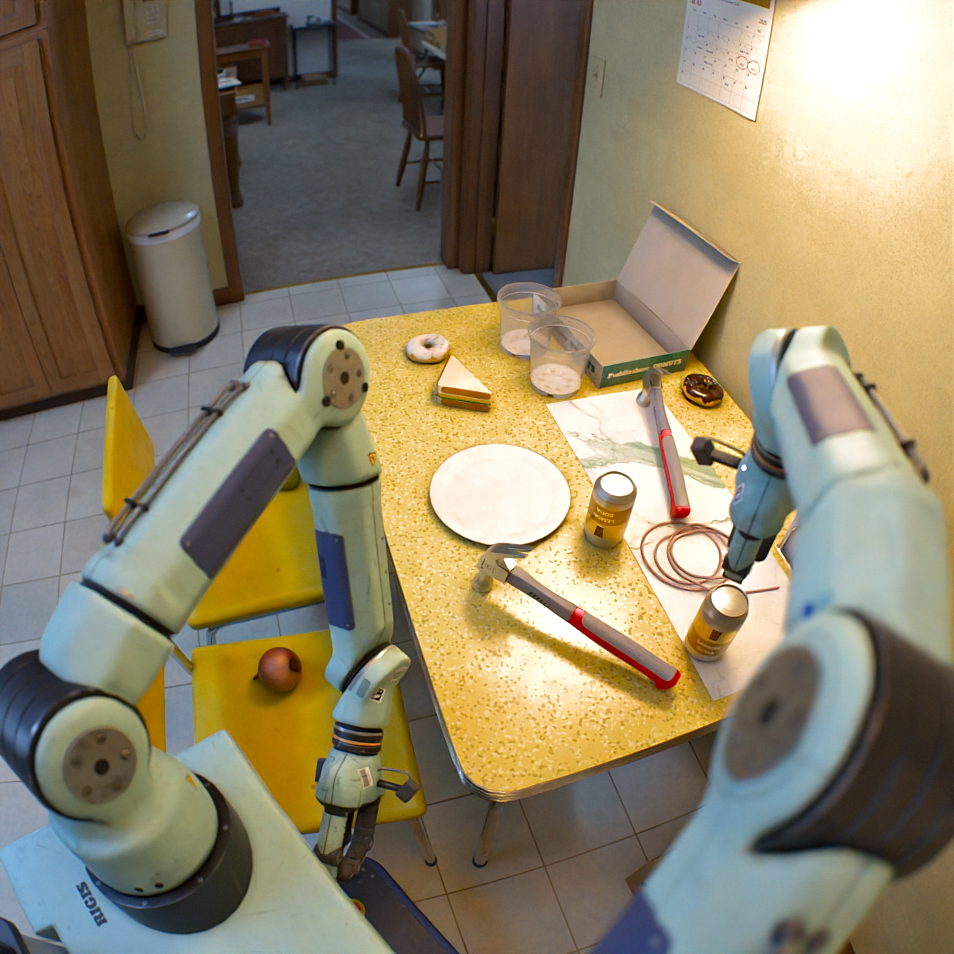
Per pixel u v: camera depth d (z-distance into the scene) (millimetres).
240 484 545
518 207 2894
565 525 1110
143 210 2332
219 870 500
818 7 801
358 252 3269
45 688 419
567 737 855
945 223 743
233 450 551
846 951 1094
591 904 1304
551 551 1072
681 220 1372
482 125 2588
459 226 3001
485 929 1262
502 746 844
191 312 2549
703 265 1336
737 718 248
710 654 908
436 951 1020
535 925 1270
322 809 1024
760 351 494
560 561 1059
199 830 500
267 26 5267
